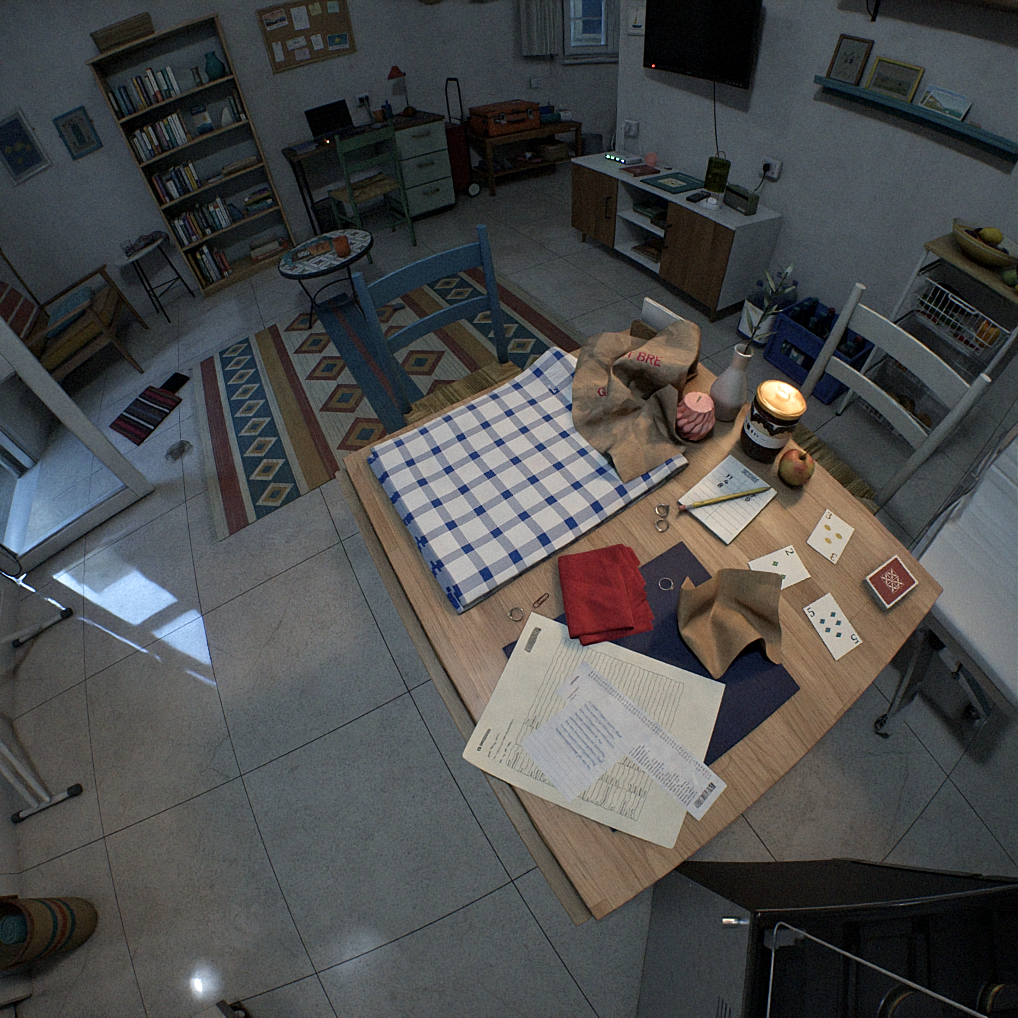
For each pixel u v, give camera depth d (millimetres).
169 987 775
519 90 3164
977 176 984
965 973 316
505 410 831
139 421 2133
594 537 685
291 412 2030
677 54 1611
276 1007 772
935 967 321
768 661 547
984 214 1028
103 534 1728
